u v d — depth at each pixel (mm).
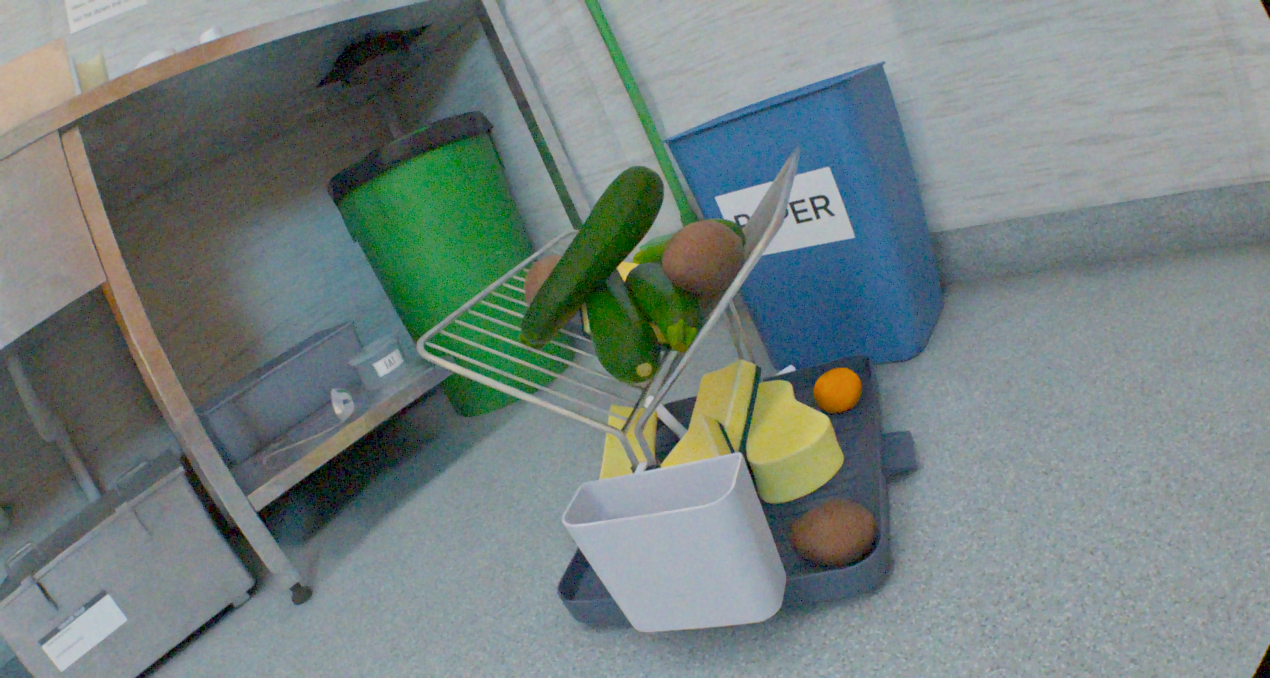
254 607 919
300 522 1232
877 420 654
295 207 1535
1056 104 741
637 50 1166
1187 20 525
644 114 1174
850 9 880
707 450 624
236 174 1414
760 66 1033
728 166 855
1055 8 667
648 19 1115
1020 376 672
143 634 779
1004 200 873
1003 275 931
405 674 634
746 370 695
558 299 548
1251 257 562
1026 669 340
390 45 1244
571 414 500
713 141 847
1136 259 750
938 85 855
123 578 776
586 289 547
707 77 1108
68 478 1025
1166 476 404
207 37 886
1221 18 479
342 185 1241
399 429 1582
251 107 1164
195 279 1326
